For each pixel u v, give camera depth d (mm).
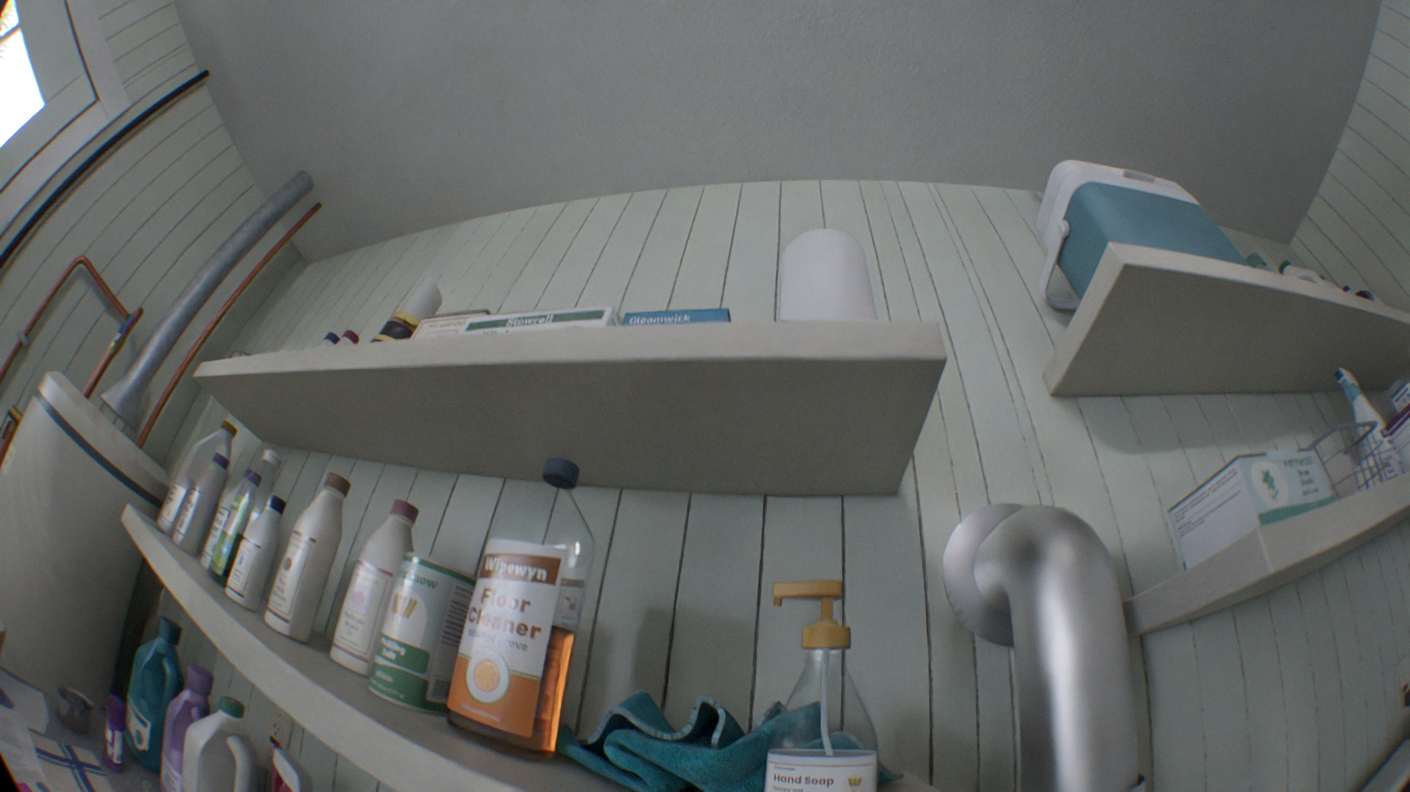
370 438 526
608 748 226
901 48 716
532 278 853
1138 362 486
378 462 601
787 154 935
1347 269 536
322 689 185
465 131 881
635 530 510
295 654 231
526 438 464
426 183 989
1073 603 275
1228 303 378
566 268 858
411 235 1117
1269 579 188
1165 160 751
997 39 659
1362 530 144
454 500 550
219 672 335
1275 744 187
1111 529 434
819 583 293
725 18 701
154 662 223
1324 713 166
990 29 646
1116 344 467
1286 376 453
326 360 406
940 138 858
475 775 166
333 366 396
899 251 787
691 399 382
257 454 639
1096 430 520
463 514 536
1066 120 757
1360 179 405
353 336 627
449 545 507
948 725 342
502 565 316
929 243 798
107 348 397
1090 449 504
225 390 489
